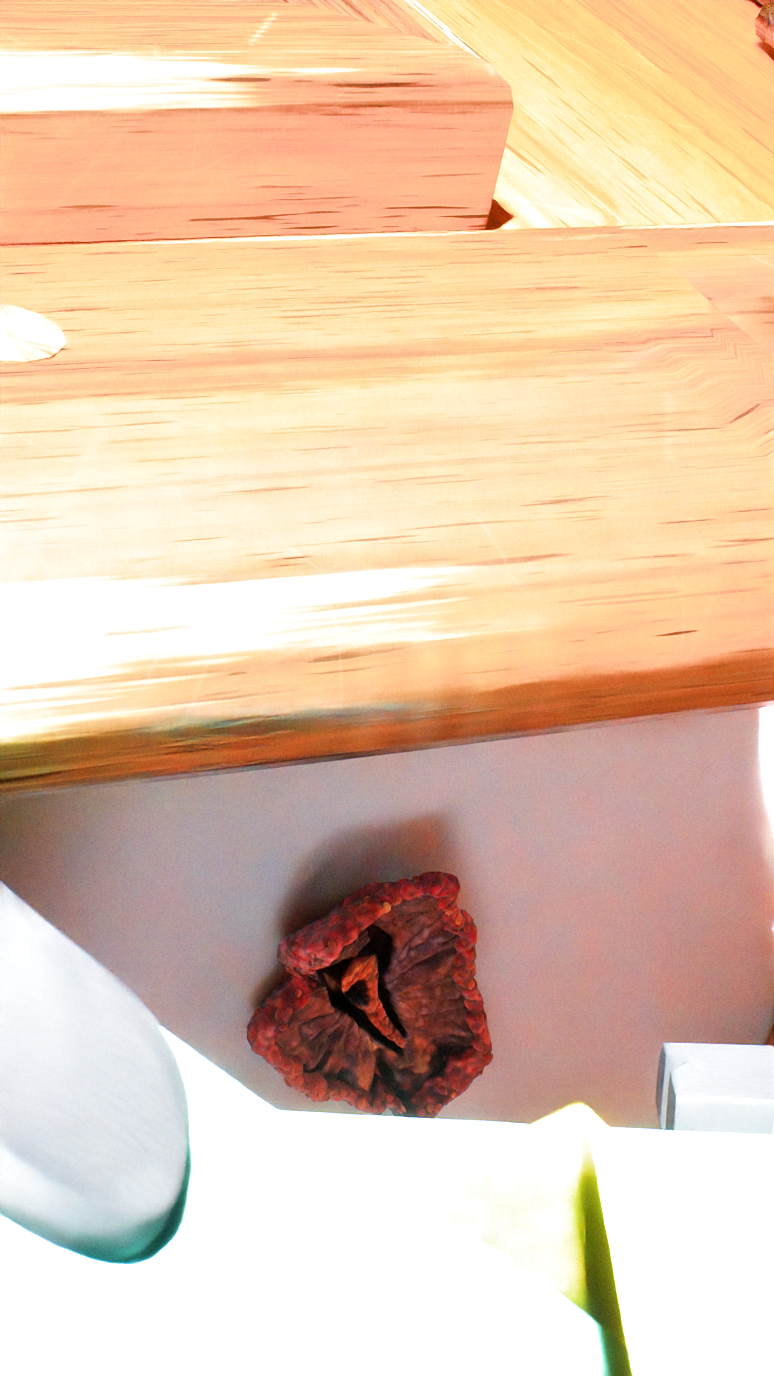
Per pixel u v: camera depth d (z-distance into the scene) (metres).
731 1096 0.259
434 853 0.313
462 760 0.308
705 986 0.344
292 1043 0.311
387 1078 0.325
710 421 0.273
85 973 0.118
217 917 0.304
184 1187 0.110
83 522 0.237
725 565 0.256
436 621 0.243
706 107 0.458
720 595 0.256
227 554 0.238
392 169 0.338
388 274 0.286
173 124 0.322
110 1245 0.101
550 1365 0.113
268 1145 0.119
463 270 0.290
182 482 0.245
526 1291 0.119
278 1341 0.103
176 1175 0.106
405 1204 0.121
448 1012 0.321
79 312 0.267
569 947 0.330
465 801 0.312
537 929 0.326
